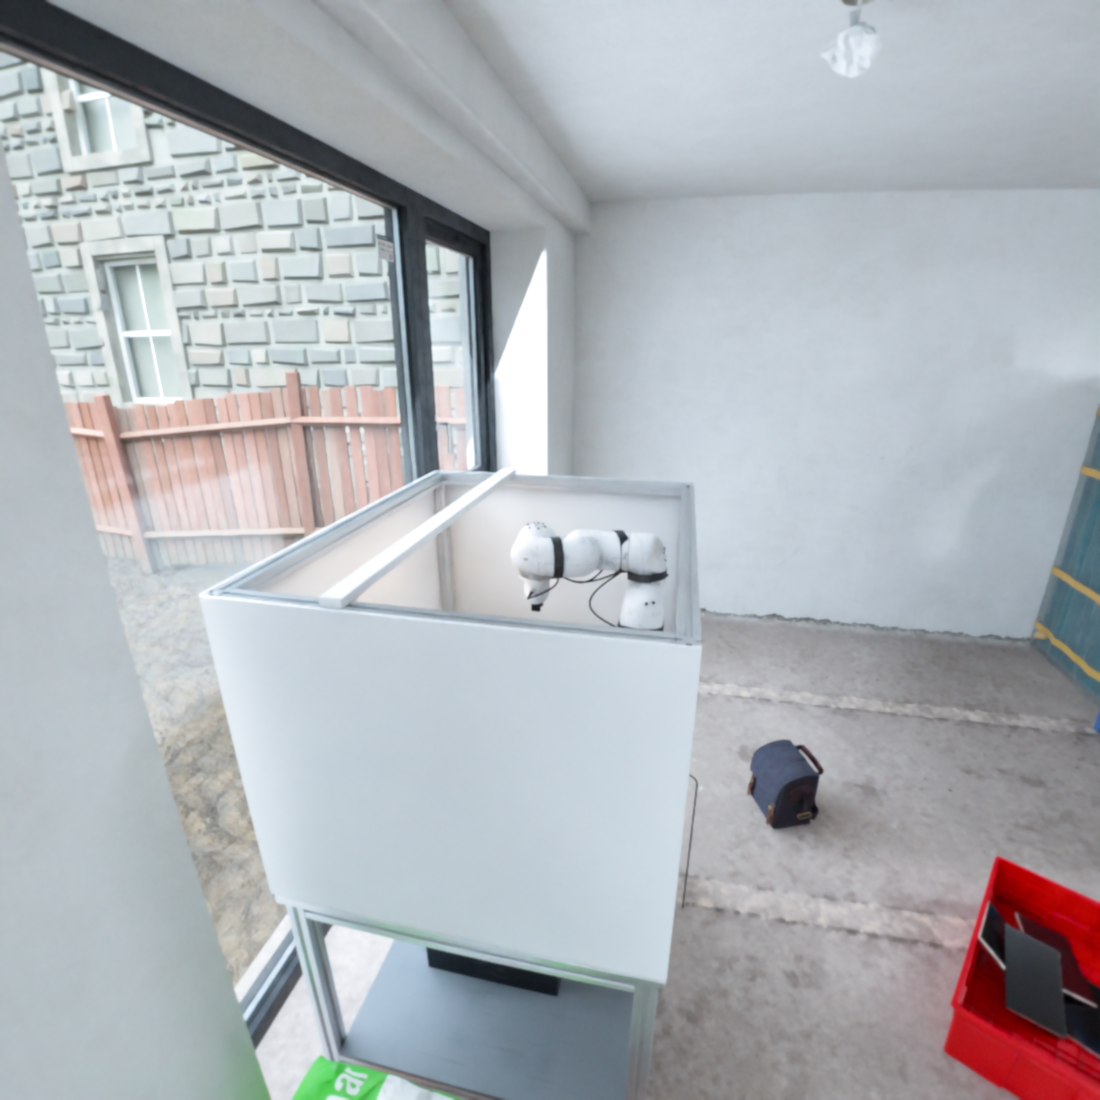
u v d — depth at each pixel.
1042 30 1.270
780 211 2.887
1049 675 2.966
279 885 1.004
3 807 0.571
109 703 0.685
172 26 0.850
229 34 0.882
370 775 0.863
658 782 0.753
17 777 0.584
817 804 2.154
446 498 1.628
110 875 0.696
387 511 1.300
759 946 1.636
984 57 1.415
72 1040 0.651
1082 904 1.548
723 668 3.073
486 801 0.829
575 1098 1.111
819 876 1.855
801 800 2.008
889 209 2.779
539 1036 1.219
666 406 3.329
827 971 1.562
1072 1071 1.157
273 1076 1.325
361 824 0.903
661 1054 1.378
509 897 0.886
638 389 3.333
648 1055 0.969
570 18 1.290
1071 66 1.432
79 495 0.633
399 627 0.761
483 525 1.643
